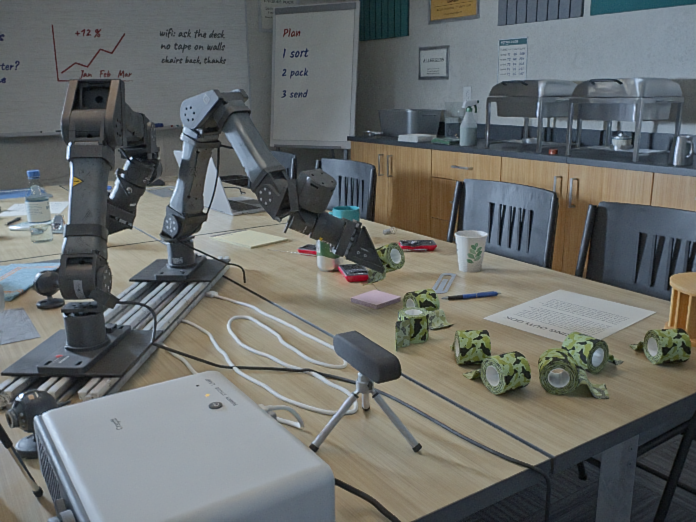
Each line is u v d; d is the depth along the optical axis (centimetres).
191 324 130.1
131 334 115.9
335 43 458.3
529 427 90.0
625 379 104.1
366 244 131.3
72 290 105.5
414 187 406.4
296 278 161.7
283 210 132.6
